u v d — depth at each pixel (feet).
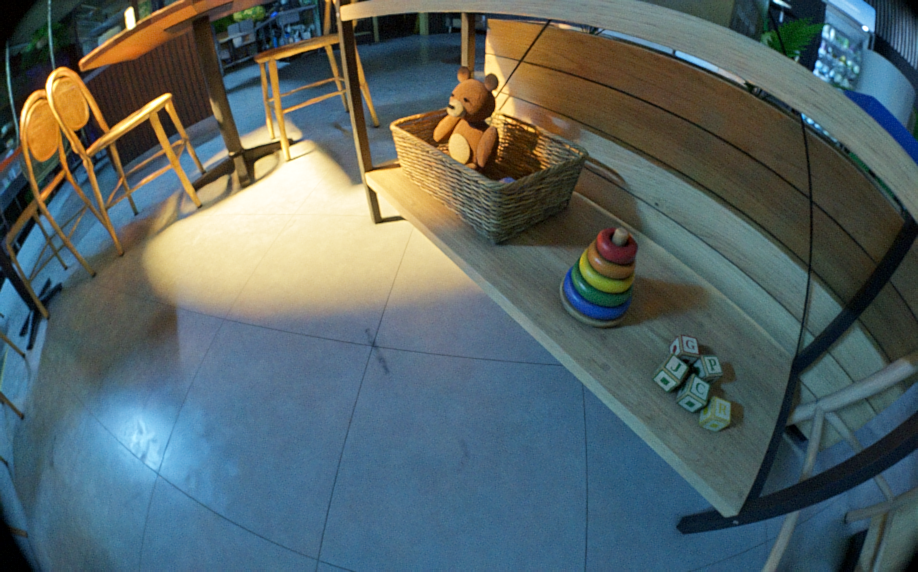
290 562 1.048
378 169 2.407
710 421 1.017
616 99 1.639
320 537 1.172
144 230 2.889
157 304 2.085
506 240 1.837
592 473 1.438
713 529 0.920
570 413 1.675
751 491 0.838
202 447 1.375
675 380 1.130
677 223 1.732
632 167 1.806
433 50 10.184
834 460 1.098
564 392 1.763
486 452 1.536
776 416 1.040
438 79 6.506
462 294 2.248
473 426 1.633
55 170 6.240
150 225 2.954
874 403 0.710
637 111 1.574
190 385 1.638
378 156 3.688
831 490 0.387
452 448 1.549
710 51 0.407
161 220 3.008
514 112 2.357
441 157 1.680
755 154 1.119
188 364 1.742
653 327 1.436
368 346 1.951
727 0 0.383
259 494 1.268
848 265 0.835
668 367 1.164
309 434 1.546
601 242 1.260
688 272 1.700
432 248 2.560
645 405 1.170
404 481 1.420
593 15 0.556
